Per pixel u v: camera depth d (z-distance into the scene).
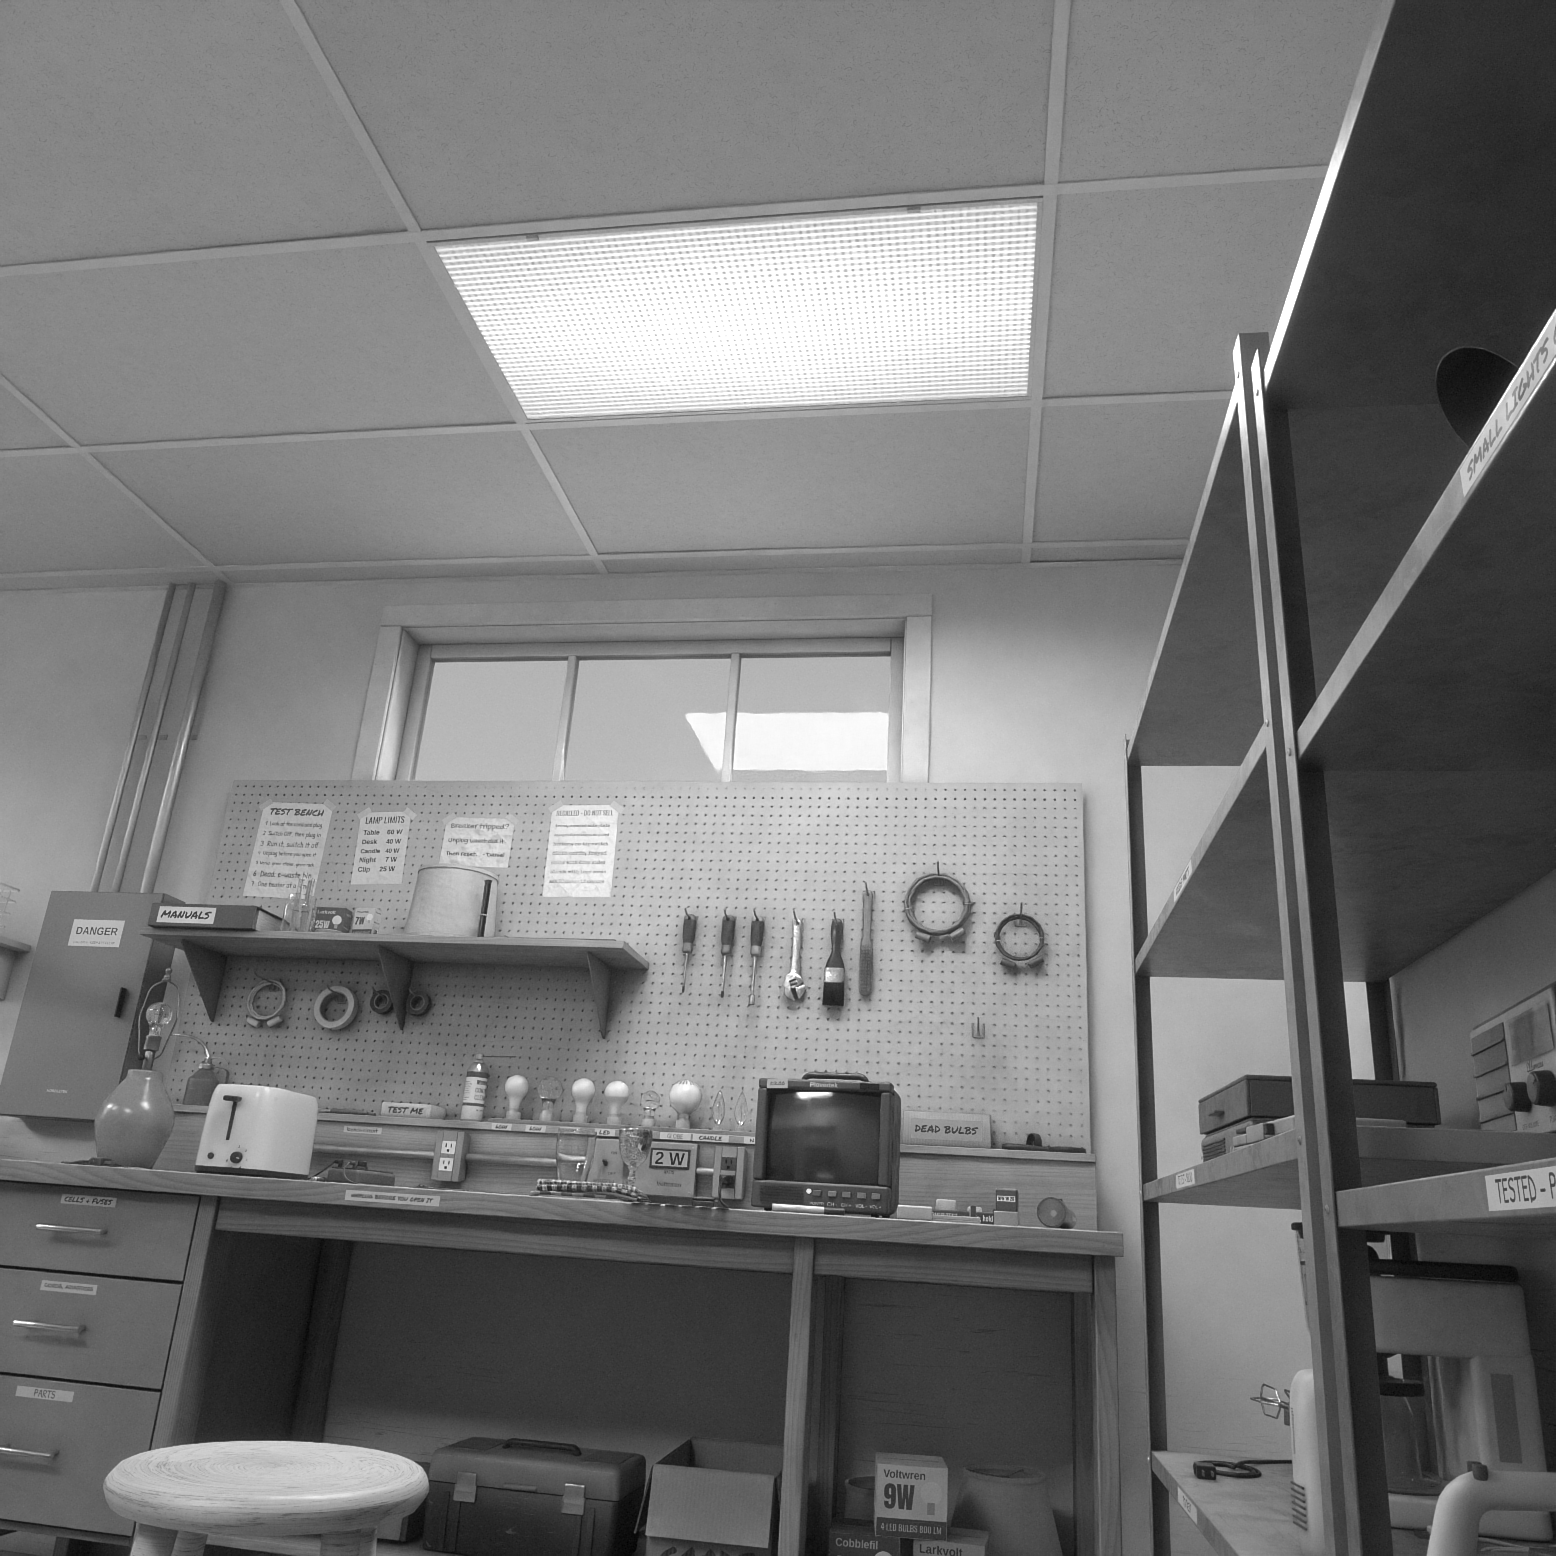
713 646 3.619
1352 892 1.689
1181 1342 2.716
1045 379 2.698
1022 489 3.095
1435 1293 1.567
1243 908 1.799
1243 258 2.331
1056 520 3.217
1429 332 1.142
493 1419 2.881
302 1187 2.451
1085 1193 2.702
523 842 3.345
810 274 2.439
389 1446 2.895
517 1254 2.956
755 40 1.966
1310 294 1.108
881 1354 2.802
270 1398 2.769
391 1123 2.992
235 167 2.276
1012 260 2.370
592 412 2.902
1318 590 1.748
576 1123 2.945
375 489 3.278
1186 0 1.853
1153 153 2.119
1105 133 2.088
